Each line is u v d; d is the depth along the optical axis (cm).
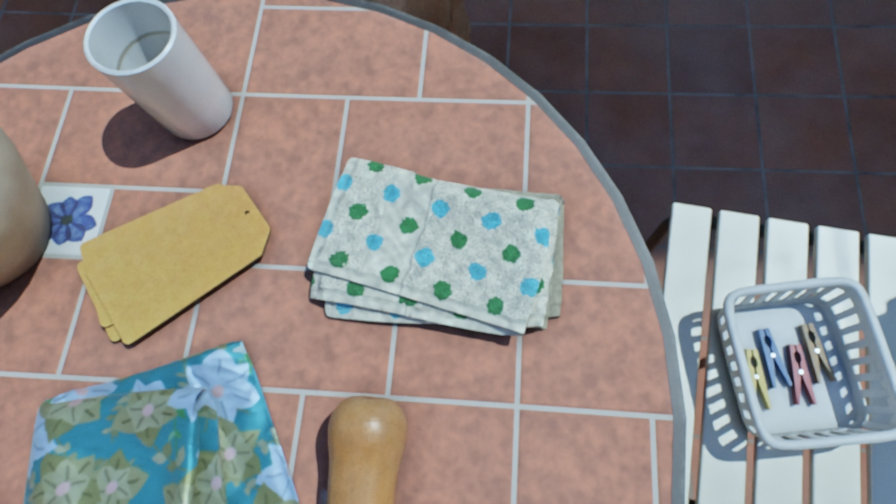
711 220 77.9
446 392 44.0
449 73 53.2
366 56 54.4
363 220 46.5
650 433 42.2
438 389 44.1
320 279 45.9
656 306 45.1
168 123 49.4
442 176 49.9
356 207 46.9
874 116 128.9
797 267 73.7
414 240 45.7
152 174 51.7
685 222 76.6
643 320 44.9
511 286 43.9
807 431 66.2
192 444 41.7
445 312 44.2
